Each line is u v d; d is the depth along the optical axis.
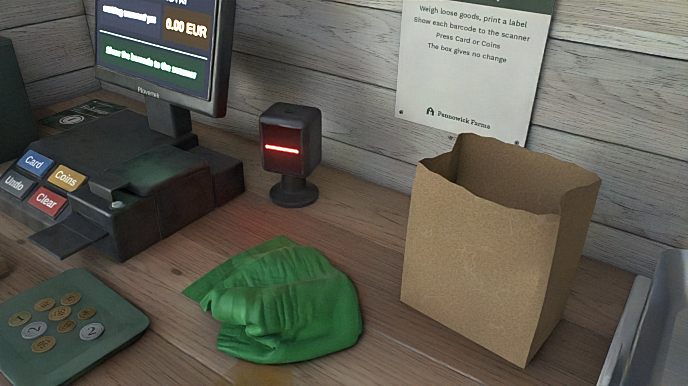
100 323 0.635
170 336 0.638
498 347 0.618
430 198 0.597
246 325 0.640
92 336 0.615
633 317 0.560
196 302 0.689
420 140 0.875
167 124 0.905
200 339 0.635
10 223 0.829
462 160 0.687
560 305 0.630
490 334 0.618
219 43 0.775
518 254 0.546
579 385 0.590
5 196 0.833
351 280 0.700
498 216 0.537
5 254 0.763
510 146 0.644
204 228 0.829
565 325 0.668
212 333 0.643
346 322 0.645
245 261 0.753
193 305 0.684
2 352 0.592
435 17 0.766
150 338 0.634
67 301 0.663
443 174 0.640
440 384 0.587
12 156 1.002
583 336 0.653
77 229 0.732
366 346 0.632
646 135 0.681
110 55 0.907
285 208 0.883
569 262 0.614
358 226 0.844
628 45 0.652
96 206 0.727
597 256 0.785
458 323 0.644
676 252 0.554
